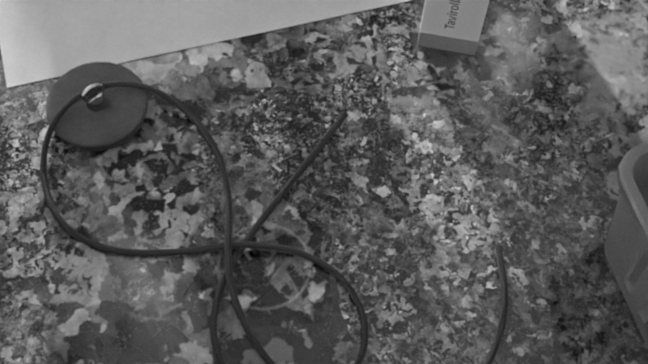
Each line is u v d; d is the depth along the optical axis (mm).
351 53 617
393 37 623
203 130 583
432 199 570
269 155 581
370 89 604
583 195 574
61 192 565
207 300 537
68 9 626
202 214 561
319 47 618
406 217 564
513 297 543
